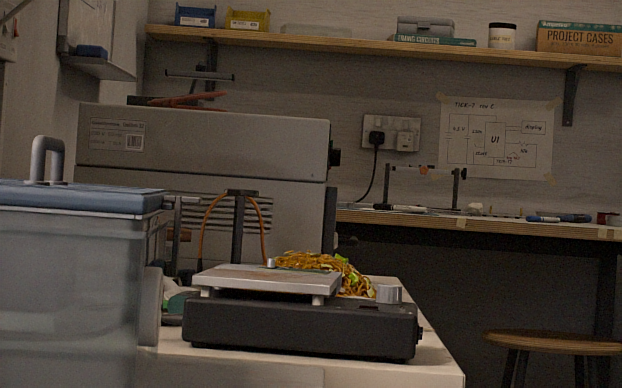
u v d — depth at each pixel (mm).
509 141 4129
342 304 1450
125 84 3807
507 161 4130
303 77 4140
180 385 1160
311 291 1414
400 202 4136
